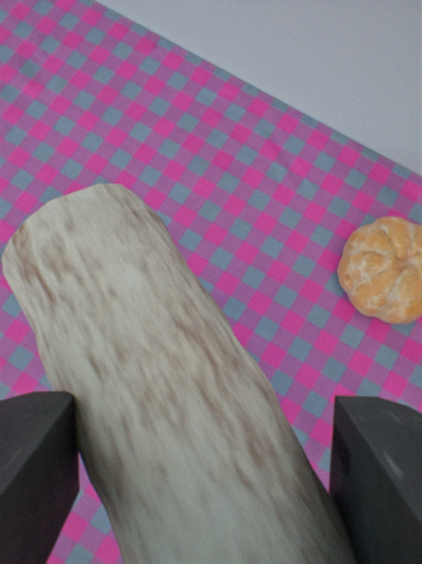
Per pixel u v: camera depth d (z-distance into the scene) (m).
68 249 0.109
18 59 0.315
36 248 0.111
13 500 0.071
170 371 0.094
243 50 0.284
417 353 0.269
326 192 0.292
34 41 0.318
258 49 0.276
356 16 0.219
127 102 0.307
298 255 0.283
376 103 0.261
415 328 0.273
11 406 0.096
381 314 0.248
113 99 0.308
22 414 0.093
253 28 0.263
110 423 0.094
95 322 0.101
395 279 0.238
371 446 0.082
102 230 0.113
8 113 0.305
